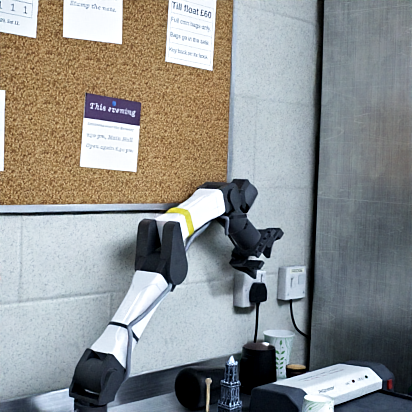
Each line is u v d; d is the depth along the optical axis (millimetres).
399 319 1900
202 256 1813
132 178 1629
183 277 1541
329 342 2050
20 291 1458
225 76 1816
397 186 1902
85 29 1514
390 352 1918
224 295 1877
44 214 1488
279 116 1988
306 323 2128
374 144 1948
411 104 1872
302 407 1368
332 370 1678
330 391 1554
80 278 1560
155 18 1647
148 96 1647
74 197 1523
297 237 2074
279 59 1975
